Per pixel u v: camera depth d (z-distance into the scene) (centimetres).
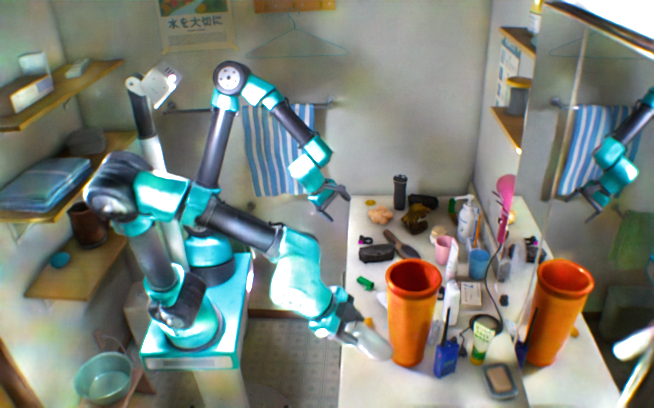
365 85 186.6
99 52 187.2
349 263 172.9
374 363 133.7
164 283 114.0
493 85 167.7
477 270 158.5
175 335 128.9
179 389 221.9
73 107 197.4
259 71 187.1
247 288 161.1
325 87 188.5
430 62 179.1
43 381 175.9
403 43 176.2
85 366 197.8
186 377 228.0
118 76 192.5
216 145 152.7
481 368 127.5
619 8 50.8
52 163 163.8
